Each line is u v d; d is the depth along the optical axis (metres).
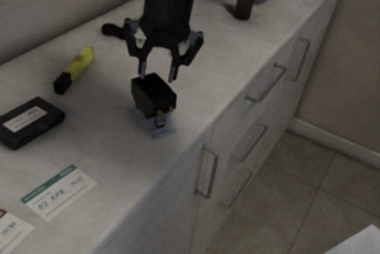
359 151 2.047
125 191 0.647
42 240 0.569
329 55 1.859
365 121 1.950
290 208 1.801
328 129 2.084
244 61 0.981
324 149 2.118
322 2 1.315
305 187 1.904
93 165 0.681
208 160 0.976
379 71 1.782
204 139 0.869
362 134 1.998
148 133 0.754
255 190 1.856
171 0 0.571
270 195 1.844
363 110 1.924
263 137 1.562
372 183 1.972
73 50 0.934
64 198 0.624
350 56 1.811
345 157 2.090
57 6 0.947
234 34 1.077
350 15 1.715
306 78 1.919
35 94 0.802
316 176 1.965
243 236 1.664
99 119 0.768
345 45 1.796
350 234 1.734
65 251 0.560
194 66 0.941
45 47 0.930
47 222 0.590
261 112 1.305
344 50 1.810
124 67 0.906
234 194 1.543
